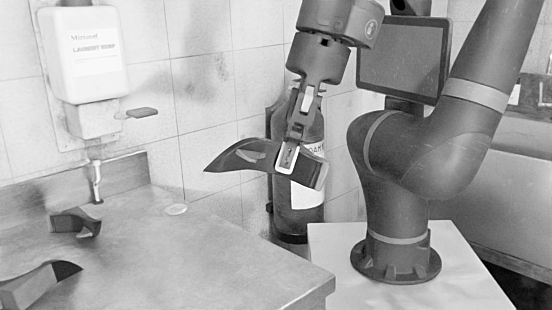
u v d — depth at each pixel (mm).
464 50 818
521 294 1917
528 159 1465
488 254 1636
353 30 560
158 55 1193
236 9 1328
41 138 1044
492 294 1020
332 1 572
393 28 972
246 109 1433
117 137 1152
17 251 933
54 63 961
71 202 1103
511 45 782
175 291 795
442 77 890
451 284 1056
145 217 1055
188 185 1345
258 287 799
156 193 1177
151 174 1254
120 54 1004
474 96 791
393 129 888
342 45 589
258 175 1530
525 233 1530
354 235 1271
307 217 1461
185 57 1248
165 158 1273
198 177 1363
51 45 948
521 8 777
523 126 1870
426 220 1078
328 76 590
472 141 797
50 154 1065
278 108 1434
